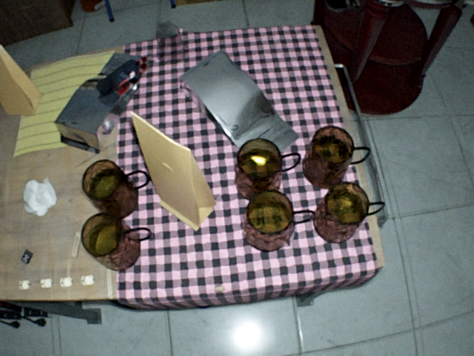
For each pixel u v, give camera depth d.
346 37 1.423
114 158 0.804
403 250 1.555
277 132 0.808
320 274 0.703
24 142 0.827
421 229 1.587
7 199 0.774
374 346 1.408
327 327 1.448
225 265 0.714
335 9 1.221
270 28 0.932
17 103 0.818
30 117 0.854
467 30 2.074
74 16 2.149
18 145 0.825
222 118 0.792
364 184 0.770
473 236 1.563
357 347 1.411
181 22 2.068
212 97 0.791
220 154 0.800
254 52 0.902
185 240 0.734
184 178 0.567
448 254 1.538
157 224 0.746
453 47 2.004
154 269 0.714
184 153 0.499
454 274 1.502
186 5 2.126
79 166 0.799
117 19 2.107
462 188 1.654
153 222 0.748
